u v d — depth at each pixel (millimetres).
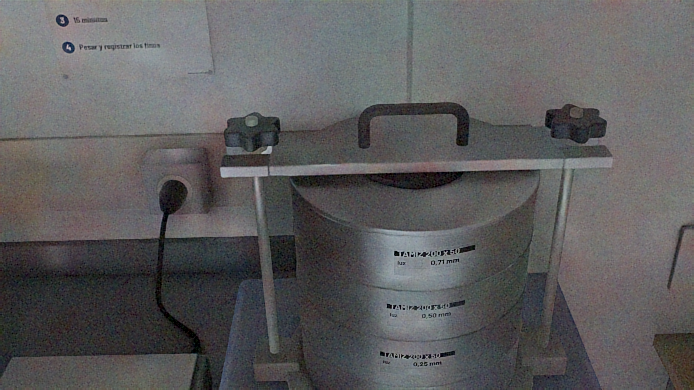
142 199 1095
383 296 558
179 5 953
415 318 564
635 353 1273
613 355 1276
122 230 1140
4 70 1004
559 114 590
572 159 575
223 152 1054
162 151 1042
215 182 1080
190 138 1043
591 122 576
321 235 564
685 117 1042
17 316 1084
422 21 970
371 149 597
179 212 1050
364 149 597
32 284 1150
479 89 1020
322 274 585
